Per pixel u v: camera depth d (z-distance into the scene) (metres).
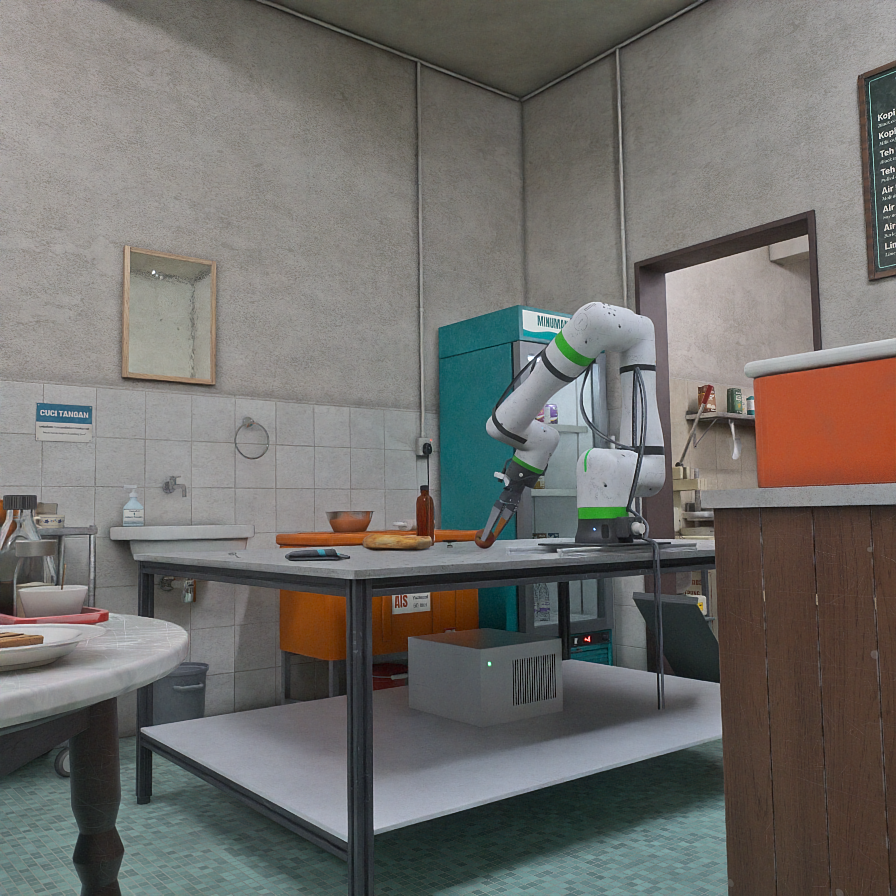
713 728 2.571
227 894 2.026
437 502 4.577
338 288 4.297
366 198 4.439
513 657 2.717
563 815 2.524
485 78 4.914
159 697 3.386
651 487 2.435
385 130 4.544
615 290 4.561
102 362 3.567
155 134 3.773
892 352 1.383
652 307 4.474
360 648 1.747
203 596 3.756
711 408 5.892
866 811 1.339
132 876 2.137
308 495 4.106
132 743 3.416
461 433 4.424
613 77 4.625
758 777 1.483
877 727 1.331
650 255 4.390
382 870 2.150
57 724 0.870
